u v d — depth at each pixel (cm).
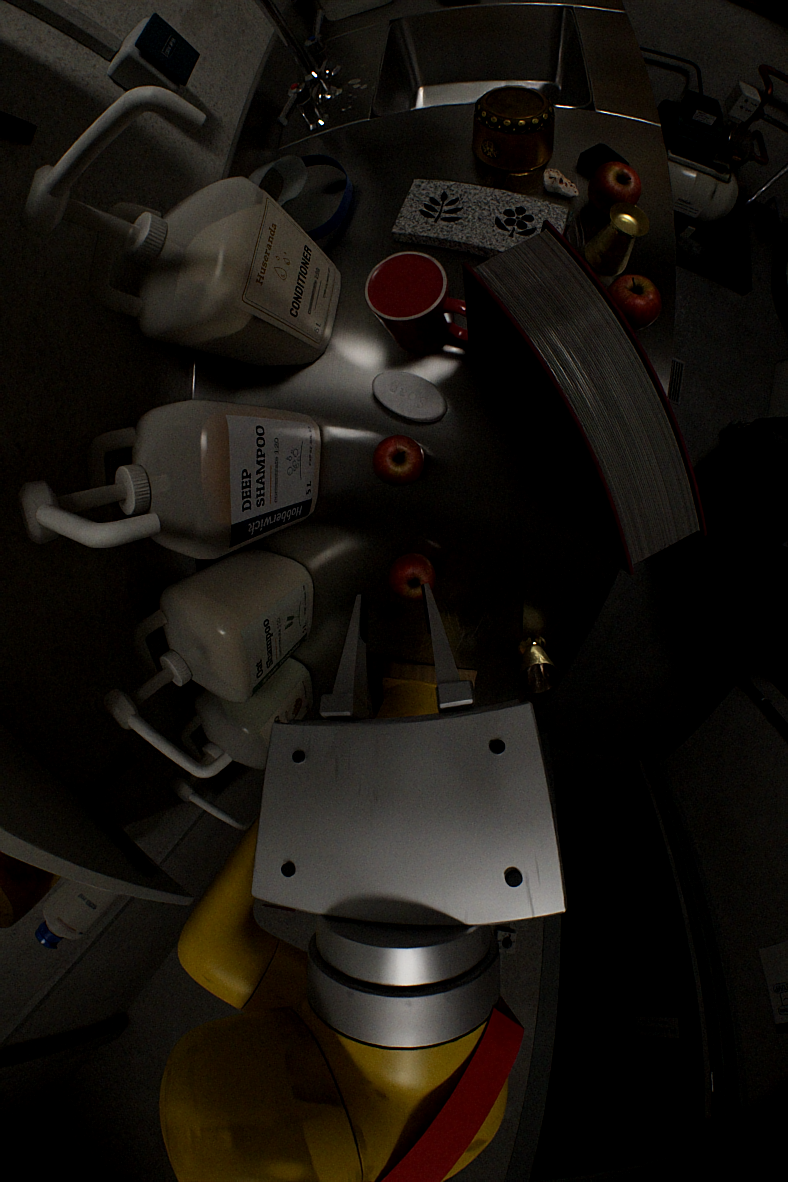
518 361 14.6
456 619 39.3
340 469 37.8
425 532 36.6
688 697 95.5
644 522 12.5
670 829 67.6
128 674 32.8
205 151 12.5
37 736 18.1
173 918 35.5
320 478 39.3
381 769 9.7
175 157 10.7
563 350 11.3
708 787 61.9
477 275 10.9
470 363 27.0
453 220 18.4
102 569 27.4
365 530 39.7
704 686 89.4
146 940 24.6
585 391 11.7
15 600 16.8
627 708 114.4
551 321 10.9
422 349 26.9
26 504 11.1
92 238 11.0
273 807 9.2
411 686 43.6
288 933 47.8
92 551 25.7
